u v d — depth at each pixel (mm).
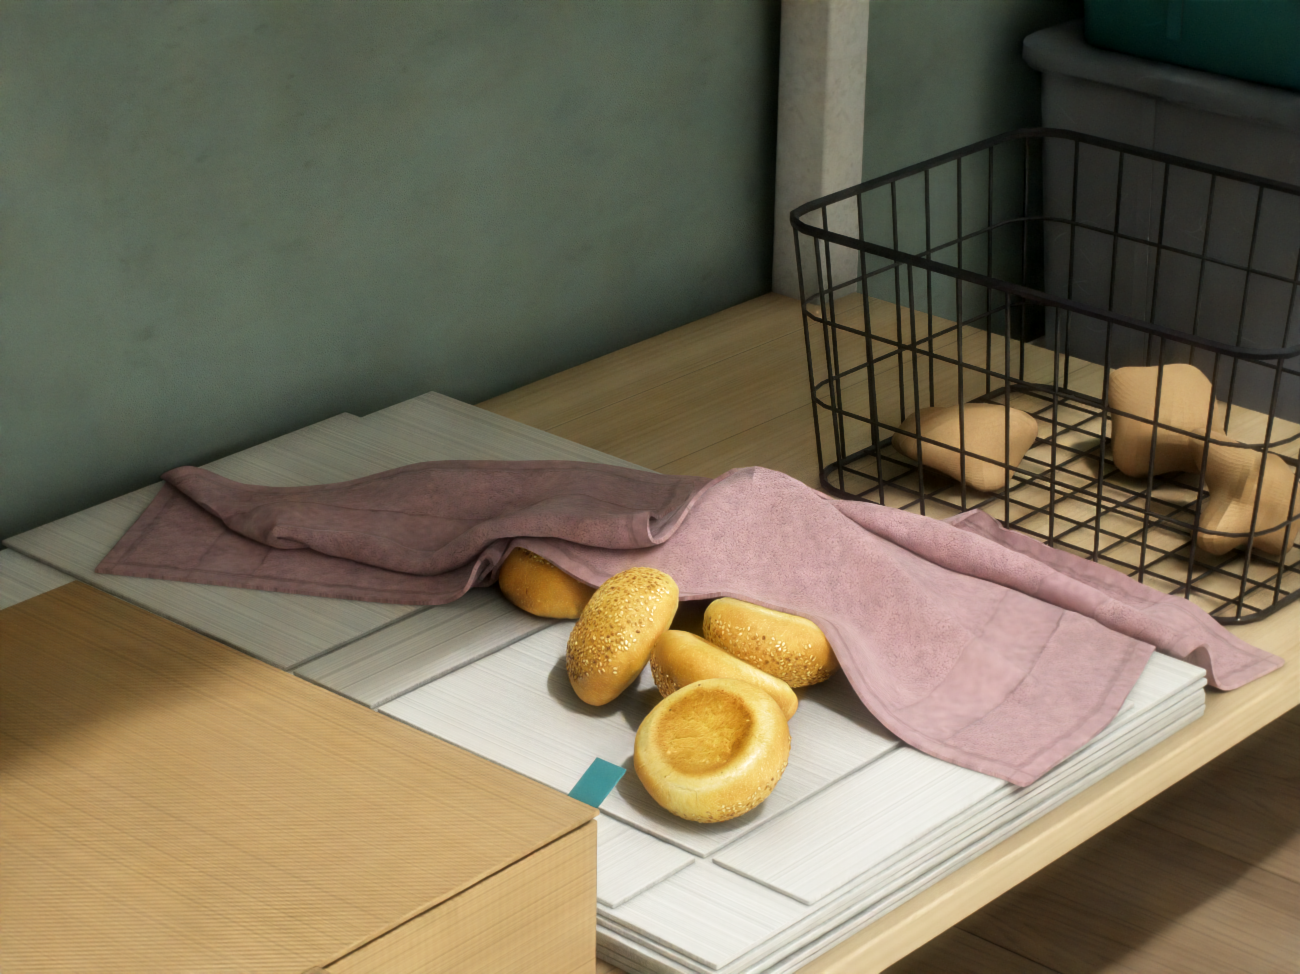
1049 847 1493
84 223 1720
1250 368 2245
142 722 1341
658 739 1434
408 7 1864
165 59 1732
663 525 1618
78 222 1717
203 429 1832
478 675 1564
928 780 1470
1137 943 1814
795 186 2143
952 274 1722
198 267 1794
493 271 1986
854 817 1437
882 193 2284
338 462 1814
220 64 1764
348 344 1904
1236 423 1971
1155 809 1962
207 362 1820
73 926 1187
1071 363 2065
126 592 1647
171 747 1320
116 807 1272
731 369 2045
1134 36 2233
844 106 2118
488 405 1980
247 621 1617
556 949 1280
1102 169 2273
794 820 1433
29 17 1653
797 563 1590
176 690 1369
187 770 1302
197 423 1827
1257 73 2176
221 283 1811
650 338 2096
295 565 1676
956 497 1856
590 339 2078
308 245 1855
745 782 1404
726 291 2175
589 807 1278
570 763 1480
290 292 1855
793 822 1432
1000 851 1470
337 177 1858
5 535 1739
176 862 1232
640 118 2054
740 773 1405
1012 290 1697
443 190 1930
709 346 2084
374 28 1847
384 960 1195
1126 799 1539
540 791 1290
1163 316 2281
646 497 1712
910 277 1746
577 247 2042
